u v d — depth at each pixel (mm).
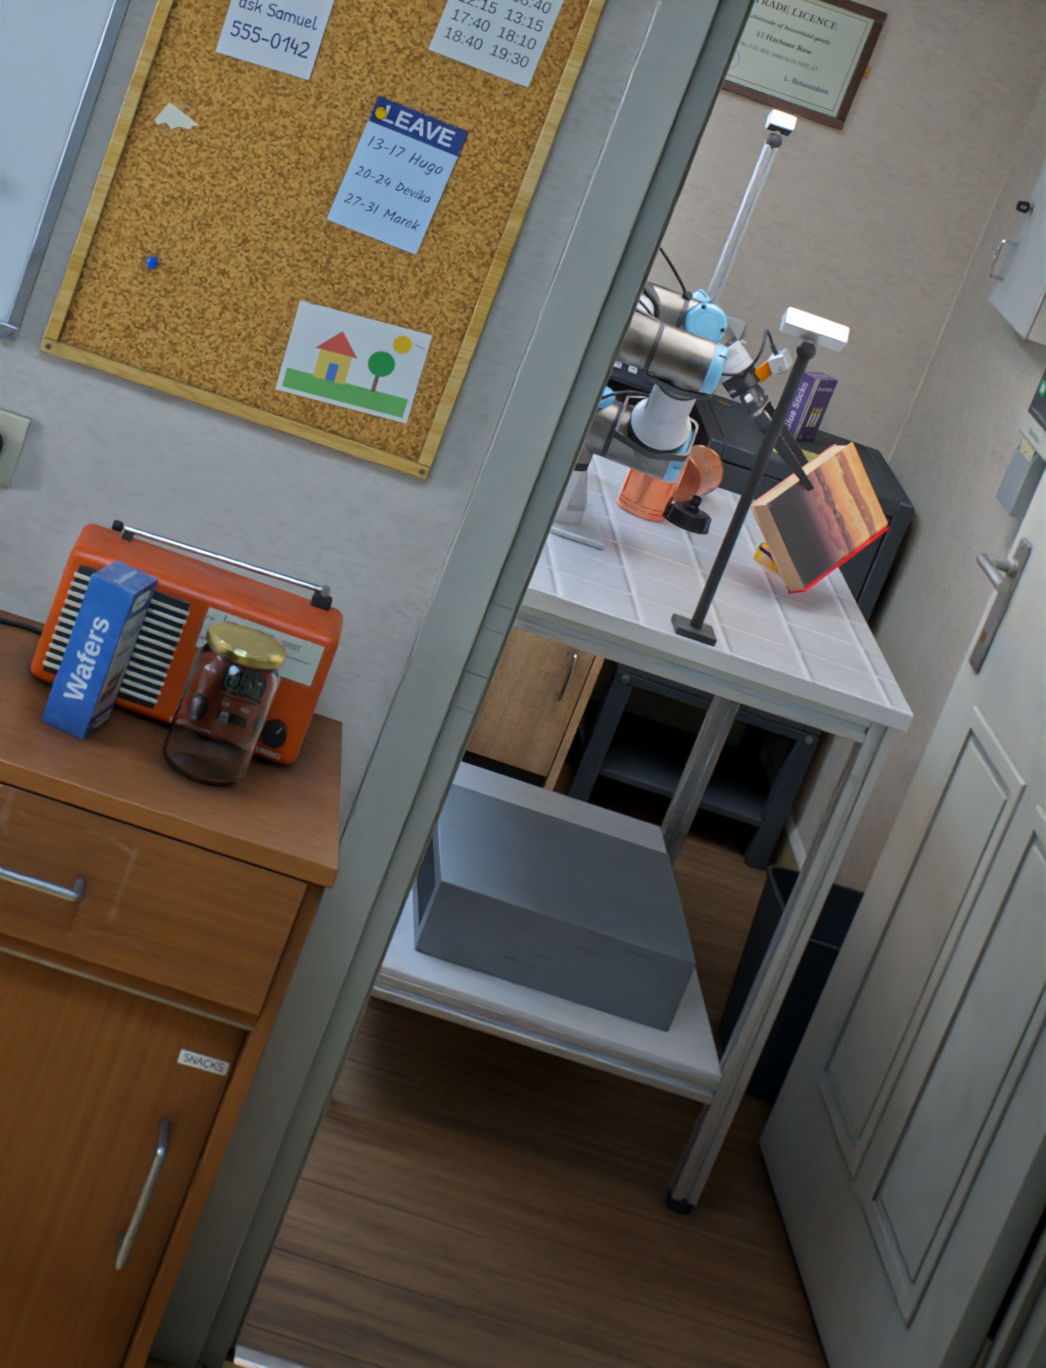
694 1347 3913
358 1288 3771
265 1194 3439
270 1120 3398
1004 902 3896
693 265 5852
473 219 3148
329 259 3160
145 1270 3043
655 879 4509
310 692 3053
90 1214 3029
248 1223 3428
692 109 3139
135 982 2935
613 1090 4564
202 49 3110
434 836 4417
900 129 5784
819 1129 4299
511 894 4263
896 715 4063
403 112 3121
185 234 3156
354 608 3267
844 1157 4151
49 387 3213
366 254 3158
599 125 3139
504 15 3097
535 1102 4436
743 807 5721
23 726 2964
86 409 3218
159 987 2936
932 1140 3863
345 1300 3734
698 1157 4232
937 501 5514
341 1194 3982
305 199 3145
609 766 5685
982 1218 3638
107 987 2970
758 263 5849
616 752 5775
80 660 2968
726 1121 4218
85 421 3222
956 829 4148
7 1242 3037
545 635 4051
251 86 3118
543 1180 4211
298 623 3045
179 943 2911
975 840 4064
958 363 5690
